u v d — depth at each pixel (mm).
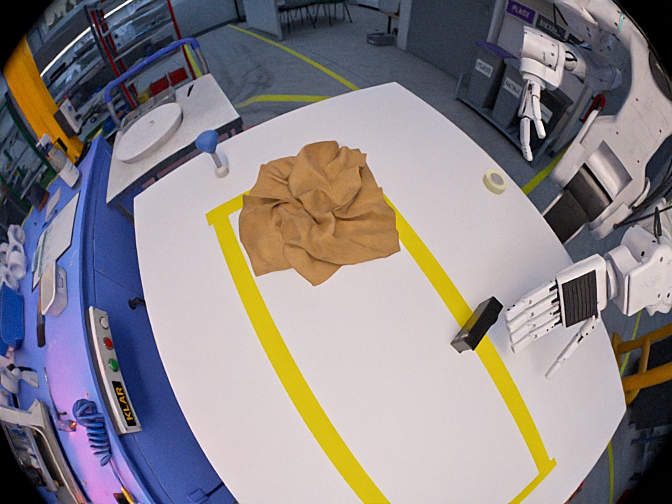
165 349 347
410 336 354
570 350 236
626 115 153
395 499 243
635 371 722
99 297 431
